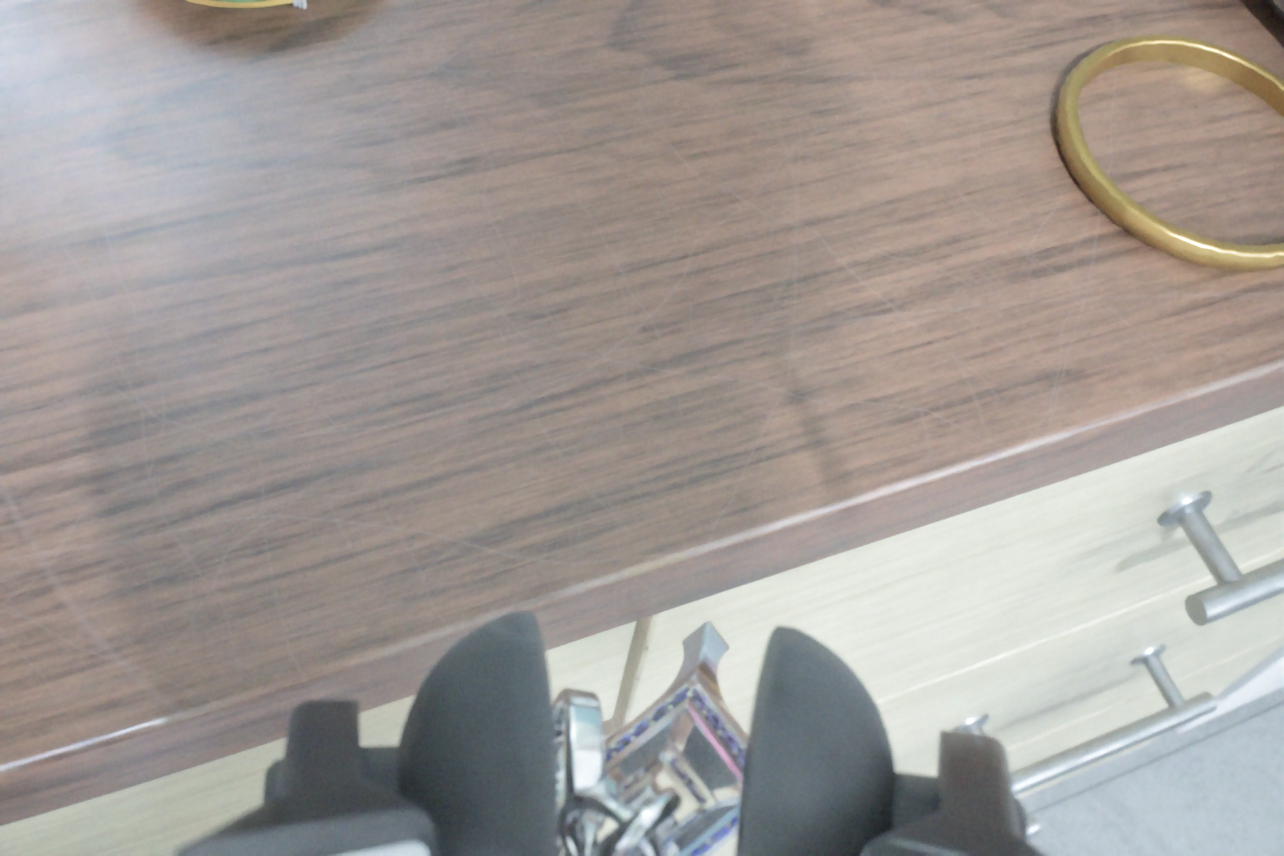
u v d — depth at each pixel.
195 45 0.275
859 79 0.292
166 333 0.237
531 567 0.220
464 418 0.234
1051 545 0.366
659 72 0.286
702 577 0.235
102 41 0.273
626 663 0.331
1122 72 0.303
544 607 0.218
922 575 0.343
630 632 0.292
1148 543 0.409
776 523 0.230
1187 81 0.304
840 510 0.234
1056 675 0.543
